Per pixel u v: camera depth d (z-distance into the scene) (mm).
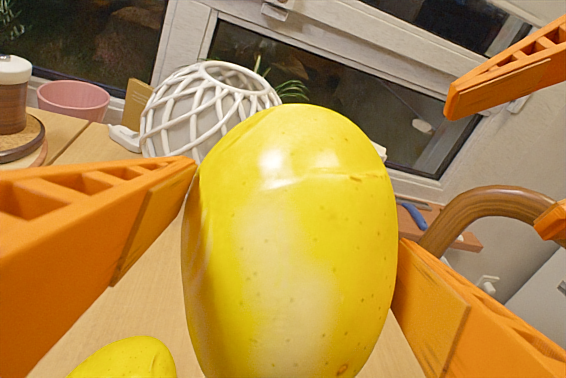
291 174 68
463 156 1036
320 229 63
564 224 76
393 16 789
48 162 377
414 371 321
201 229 71
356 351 63
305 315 58
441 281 67
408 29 780
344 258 63
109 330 252
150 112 346
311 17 721
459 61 839
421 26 814
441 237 514
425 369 62
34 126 378
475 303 58
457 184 1083
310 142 74
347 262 63
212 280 64
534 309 1048
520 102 925
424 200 1087
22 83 338
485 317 55
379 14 750
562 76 114
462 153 1034
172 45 716
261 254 61
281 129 78
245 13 711
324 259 61
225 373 62
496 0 740
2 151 329
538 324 1026
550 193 1002
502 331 51
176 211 81
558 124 869
